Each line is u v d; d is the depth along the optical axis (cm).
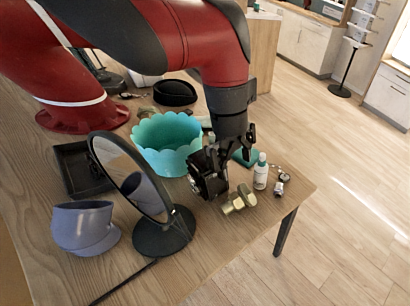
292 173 71.1
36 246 37.8
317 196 161.7
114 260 38.9
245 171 66.0
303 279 115.2
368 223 156.6
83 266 37.1
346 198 168.4
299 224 140.4
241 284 104.0
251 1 188.9
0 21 38.1
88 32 17.1
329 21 272.6
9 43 41.4
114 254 39.5
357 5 265.5
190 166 45.8
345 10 258.7
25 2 37.8
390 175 205.6
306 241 133.0
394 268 135.0
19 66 45.0
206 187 49.4
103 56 215.3
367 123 268.1
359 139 235.2
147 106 63.7
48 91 50.1
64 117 55.3
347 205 163.6
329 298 111.2
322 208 155.0
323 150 203.1
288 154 185.5
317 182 171.9
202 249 45.8
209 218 51.7
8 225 39.2
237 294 99.9
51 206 42.7
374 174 199.5
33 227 39.6
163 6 18.8
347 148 216.5
